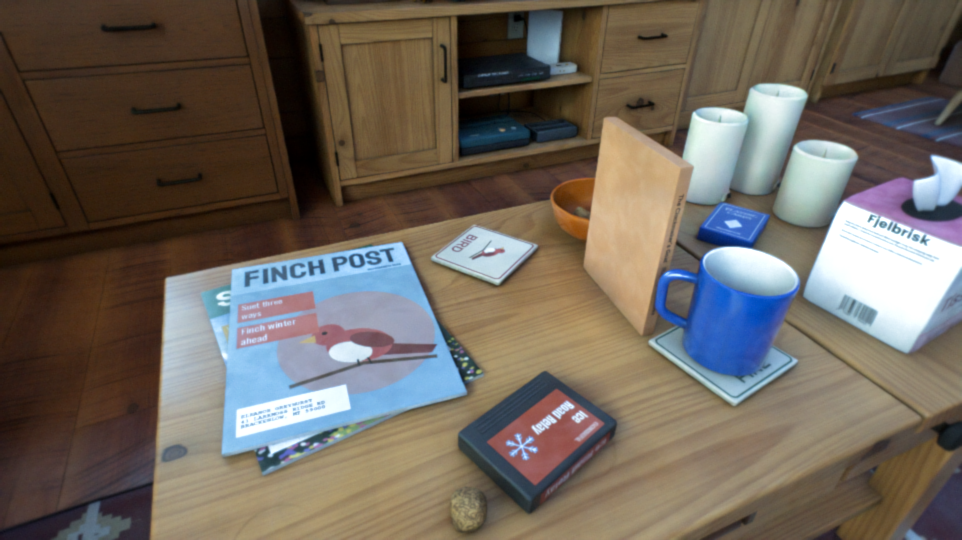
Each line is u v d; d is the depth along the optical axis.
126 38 1.315
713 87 2.366
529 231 0.756
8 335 1.261
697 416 0.488
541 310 0.611
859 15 2.527
